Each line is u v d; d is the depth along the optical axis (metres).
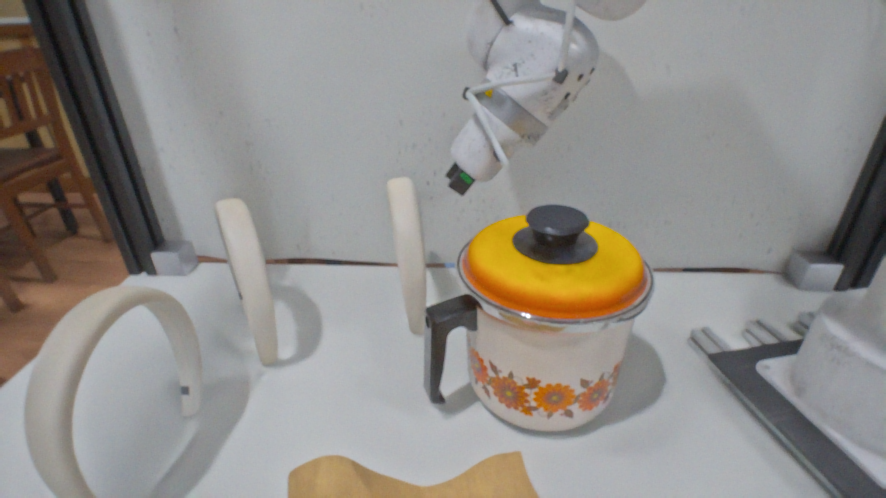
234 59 0.534
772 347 0.447
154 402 0.437
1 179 1.793
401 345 0.501
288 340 0.512
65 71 0.507
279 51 0.530
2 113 2.624
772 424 0.376
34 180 1.901
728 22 0.478
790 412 0.379
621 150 0.551
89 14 0.520
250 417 0.421
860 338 0.341
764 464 0.369
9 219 1.807
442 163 0.577
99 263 2.088
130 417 0.422
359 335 0.517
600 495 0.350
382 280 0.612
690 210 0.583
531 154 0.566
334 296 0.582
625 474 0.365
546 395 0.359
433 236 0.626
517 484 0.343
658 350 0.486
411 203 0.456
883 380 0.317
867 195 0.531
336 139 0.573
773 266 0.609
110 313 0.303
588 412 0.377
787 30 0.481
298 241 0.654
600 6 0.366
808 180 0.549
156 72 0.549
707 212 0.584
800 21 0.476
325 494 0.296
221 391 0.448
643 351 0.485
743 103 0.518
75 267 2.062
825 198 0.553
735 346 0.489
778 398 0.393
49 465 0.274
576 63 0.400
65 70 0.506
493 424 0.409
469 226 0.619
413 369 0.470
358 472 0.317
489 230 0.395
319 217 0.632
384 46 0.511
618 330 0.338
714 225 0.593
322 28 0.512
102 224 2.219
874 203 0.512
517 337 0.339
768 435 0.392
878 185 0.507
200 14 0.509
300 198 0.621
